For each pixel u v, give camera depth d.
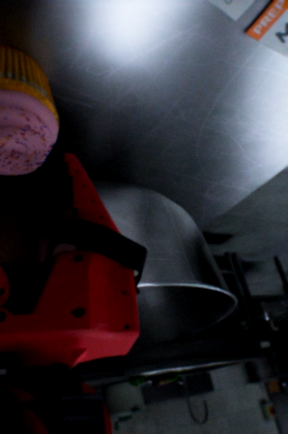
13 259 0.207
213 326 2.577
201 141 0.286
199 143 0.288
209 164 0.317
